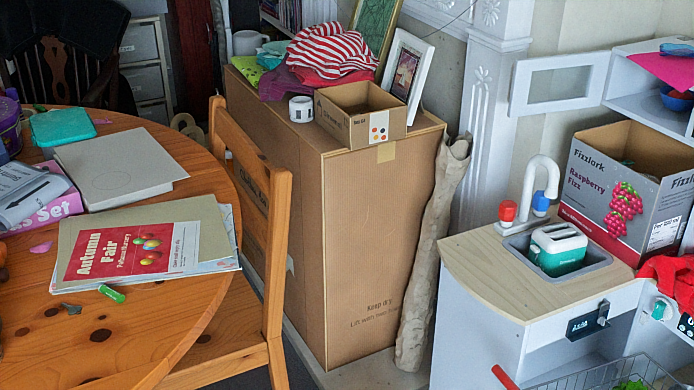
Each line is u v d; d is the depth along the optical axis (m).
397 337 1.848
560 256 1.348
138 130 1.434
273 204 1.241
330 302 1.740
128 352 0.929
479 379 1.417
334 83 1.644
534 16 1.451
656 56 1.325
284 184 1.223
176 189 1.319
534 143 1.550
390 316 1.887
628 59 1.400
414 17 1.813
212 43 2.677
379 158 1.592
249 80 1.840
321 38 1.705
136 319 0.988
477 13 1.509
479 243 1.405
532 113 1.381
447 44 1.740
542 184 1.601
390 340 1.937
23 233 1.183
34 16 2.205
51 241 1.158
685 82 1.221
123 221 1.187
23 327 0.972
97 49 2.302
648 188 1.248
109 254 1.100
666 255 1.350
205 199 1.254
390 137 1.549
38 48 2.349
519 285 1.283
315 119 1.647
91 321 0.984
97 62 2.337
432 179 1.713
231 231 1.183
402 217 1.725
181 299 1.028
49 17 2.259
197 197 1.260
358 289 1.770
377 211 1.671
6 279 1.055
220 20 2.589
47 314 0.997
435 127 1.633
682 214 1.304
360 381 1.837
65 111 1.500
